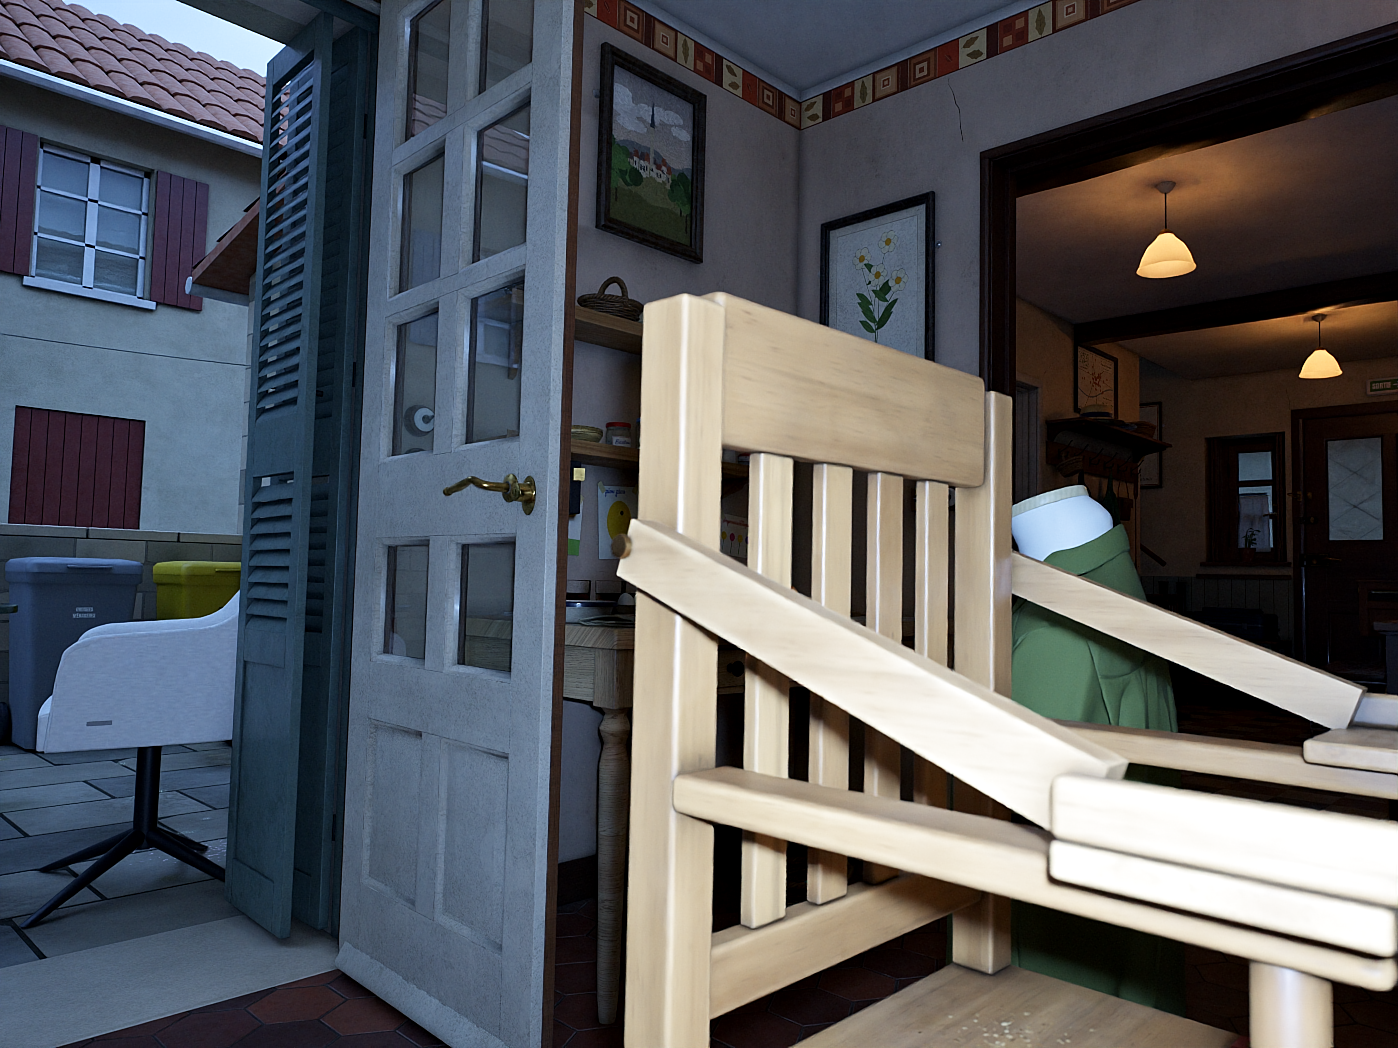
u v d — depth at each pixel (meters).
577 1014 1.906
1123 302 5.746
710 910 0.481
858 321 3.135
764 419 0.528
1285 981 0.292
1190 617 7.709
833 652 0.380
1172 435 7.885
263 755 2.350
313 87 2.355
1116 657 1.003
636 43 2.820
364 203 2.383
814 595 0.576
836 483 0.584
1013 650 1.020
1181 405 7.851
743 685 2.183
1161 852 0.283
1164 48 2.525
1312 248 4.780
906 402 0.630
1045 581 0.706
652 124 2.850
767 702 0.533
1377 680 4.941
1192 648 0.635
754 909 0.521
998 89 2.846
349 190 2.380
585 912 2.489
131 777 3.976
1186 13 2.492
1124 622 0.666
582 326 2.482
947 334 2.914
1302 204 4.242
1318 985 0.290
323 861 2.275
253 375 2.530
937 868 0.363
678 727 0.469
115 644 2.377
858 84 3.198
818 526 0.577
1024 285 5.464
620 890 1.884
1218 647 0.625
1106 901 0.320
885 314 3.065
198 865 2.588
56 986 1.971
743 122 3.149
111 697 2.371
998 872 0.346
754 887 0.522
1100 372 6.518
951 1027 0.601
